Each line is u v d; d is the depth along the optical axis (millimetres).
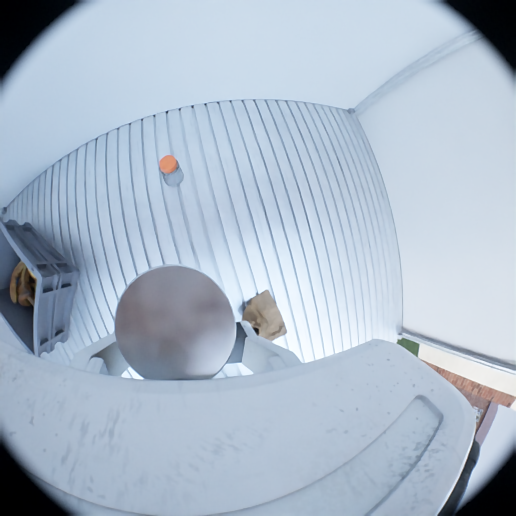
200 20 135
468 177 301
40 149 199
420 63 195
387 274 724
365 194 669
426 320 635
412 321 727
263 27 193
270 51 288
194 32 168
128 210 432
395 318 769
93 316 402
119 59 148
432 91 251
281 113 561
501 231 220
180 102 422
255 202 539
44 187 304
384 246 711
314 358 636
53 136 209
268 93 498
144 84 277
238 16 146
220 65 314
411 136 461
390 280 734
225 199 514
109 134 381
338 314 655
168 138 450
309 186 595
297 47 274
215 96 452
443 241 495
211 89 411
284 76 411
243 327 90
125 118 369
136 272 455
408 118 426
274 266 563
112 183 408
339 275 636
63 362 341
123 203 425
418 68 222
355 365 56
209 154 492
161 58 215
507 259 207
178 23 124
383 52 228
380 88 434
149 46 158
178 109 448
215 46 236
